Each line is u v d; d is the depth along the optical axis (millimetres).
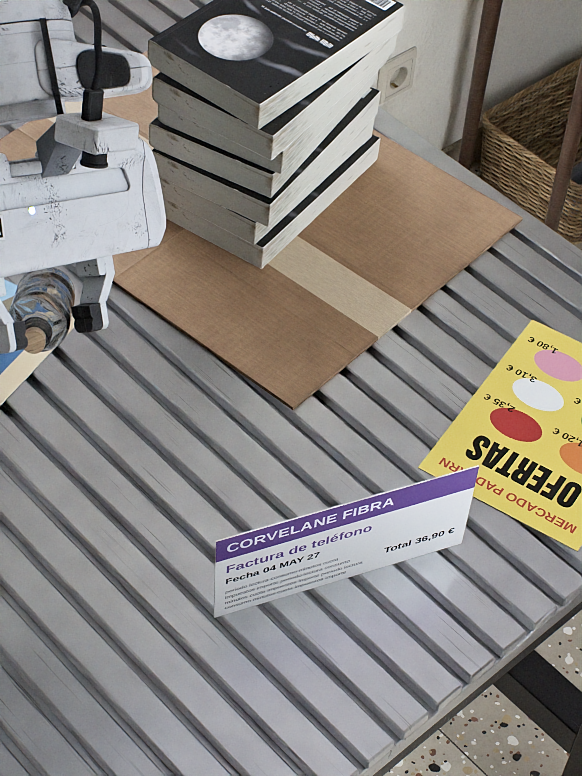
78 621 1171
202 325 1376
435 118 2668
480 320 1404
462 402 1338
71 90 924
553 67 2844
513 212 1498
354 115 1454
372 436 1310
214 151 1368
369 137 1517
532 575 1227
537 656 1878
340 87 1369
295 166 1391
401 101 2562
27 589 1187
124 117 1562
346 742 1117
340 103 1405
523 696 1861
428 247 1459
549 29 2751
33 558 1221
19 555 1208
